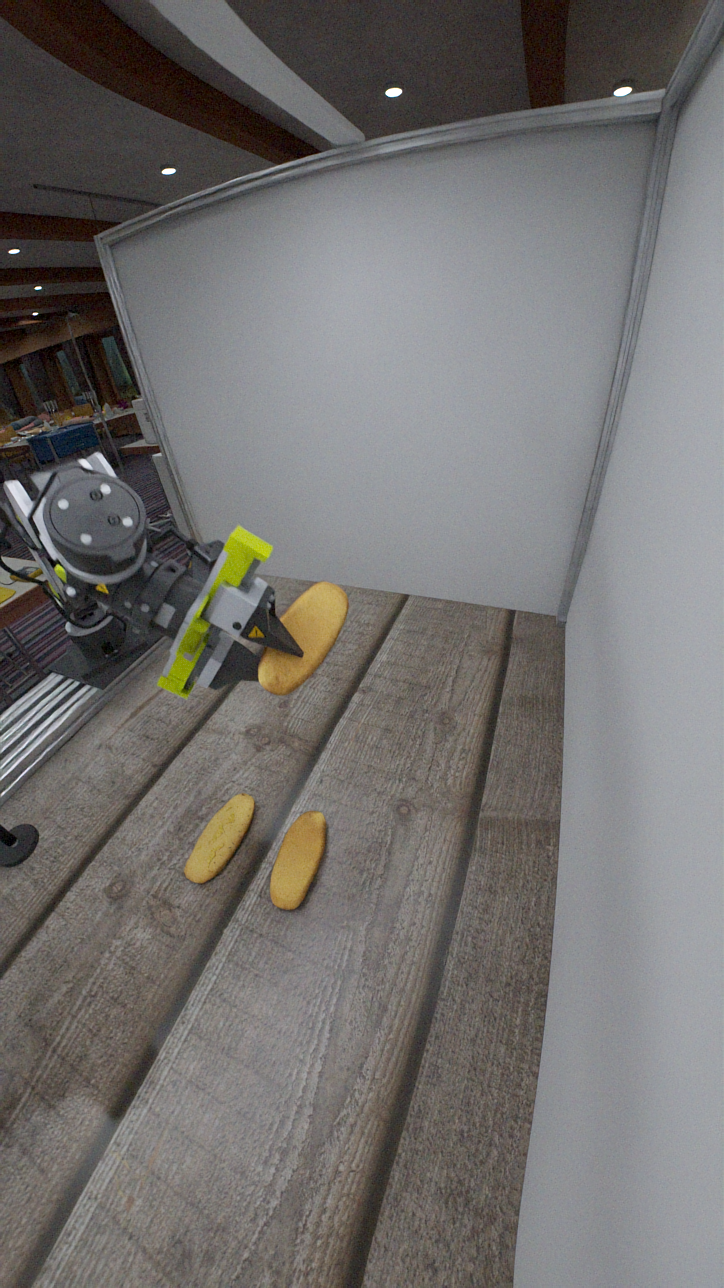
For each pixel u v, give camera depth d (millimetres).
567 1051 272
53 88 1483
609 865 299
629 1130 159
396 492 810
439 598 939
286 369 725
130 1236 242
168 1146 287
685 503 280
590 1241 156
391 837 513
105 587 293
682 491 289
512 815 522
